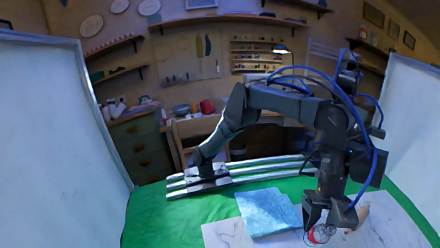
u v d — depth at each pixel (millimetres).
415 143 528
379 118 671
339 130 235
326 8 529
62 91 212
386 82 479
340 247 526
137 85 1113
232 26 840
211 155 579
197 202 658
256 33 930
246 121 378
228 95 1470
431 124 387
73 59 192
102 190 477
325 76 189
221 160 1301
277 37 977
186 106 1145
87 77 286
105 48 584
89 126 395
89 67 728
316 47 1063
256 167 752
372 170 226
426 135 445
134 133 1149
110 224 519
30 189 184
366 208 569
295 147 2187
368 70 1224
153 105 1103
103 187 485
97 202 451
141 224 608
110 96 1085
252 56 1122
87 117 374
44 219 228
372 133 344
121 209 615
